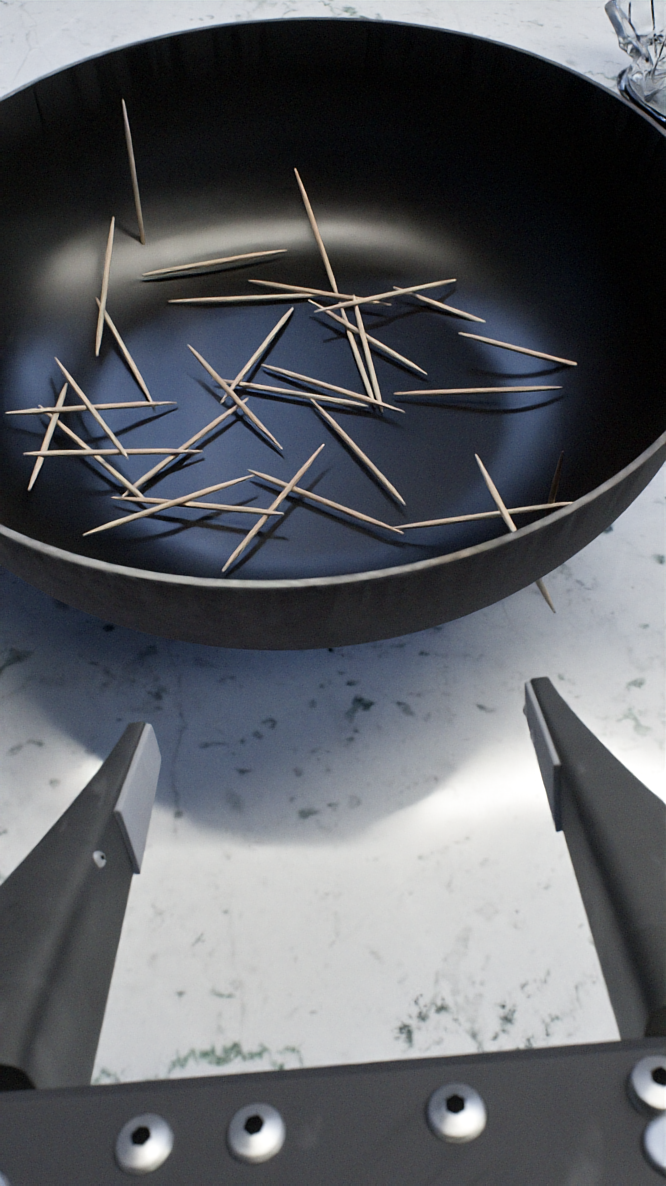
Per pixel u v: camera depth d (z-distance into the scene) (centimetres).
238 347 39.3
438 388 37.6
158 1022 26.6
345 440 35.7
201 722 31.3
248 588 22.9
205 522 34.2
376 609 24.4
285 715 31.5
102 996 14.4
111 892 15.4
